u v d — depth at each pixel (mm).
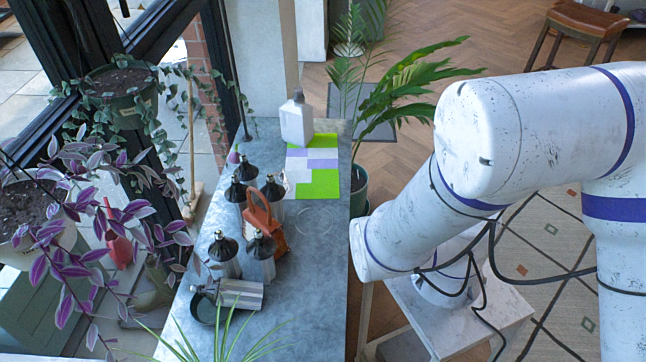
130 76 772
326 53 4117
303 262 1236
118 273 2256
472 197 399
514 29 4565
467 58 4066
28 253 501
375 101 1880
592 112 364
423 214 588
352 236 1003
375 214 870
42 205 526
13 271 1602
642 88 376
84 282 2033
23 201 536
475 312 1069
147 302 2058
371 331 1997
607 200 427
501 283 1144
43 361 1437
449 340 1026
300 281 1187
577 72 390
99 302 2128
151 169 601
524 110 357
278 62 1692
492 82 377
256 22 1580
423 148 3032
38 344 1726
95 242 2415
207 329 1082
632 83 378
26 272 1658
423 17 4833
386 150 3019
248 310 1121
